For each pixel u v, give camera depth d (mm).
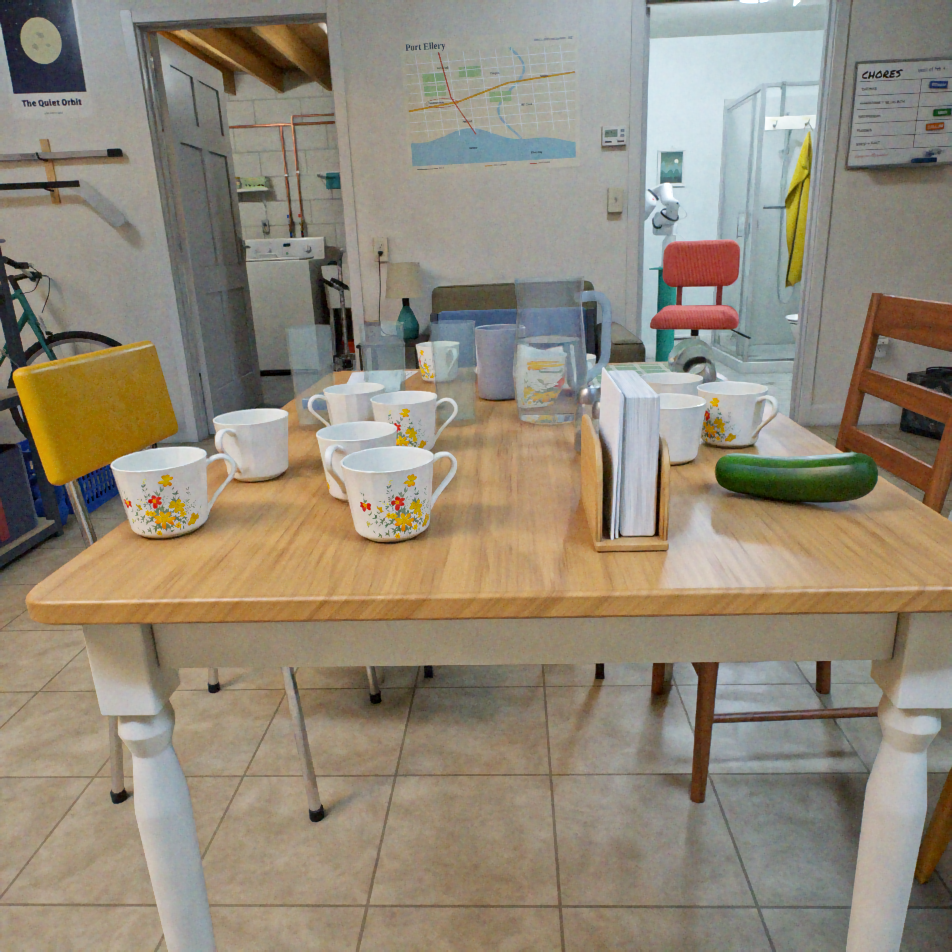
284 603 582
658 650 636
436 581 598
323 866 1268
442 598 577
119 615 591
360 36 3522
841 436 1514
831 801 1370
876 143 3568
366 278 3859
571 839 1305
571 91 3558
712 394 915
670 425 848
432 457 681
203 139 4207
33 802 1443
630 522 644
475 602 576
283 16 3508
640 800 1390
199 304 4085
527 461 913
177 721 1677
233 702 1739
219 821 1377
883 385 1387
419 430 931
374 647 645
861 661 1808
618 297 3841
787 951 1088
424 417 929
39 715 1718
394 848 1300
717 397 911
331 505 783
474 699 1716
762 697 1683
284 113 6306
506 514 739
